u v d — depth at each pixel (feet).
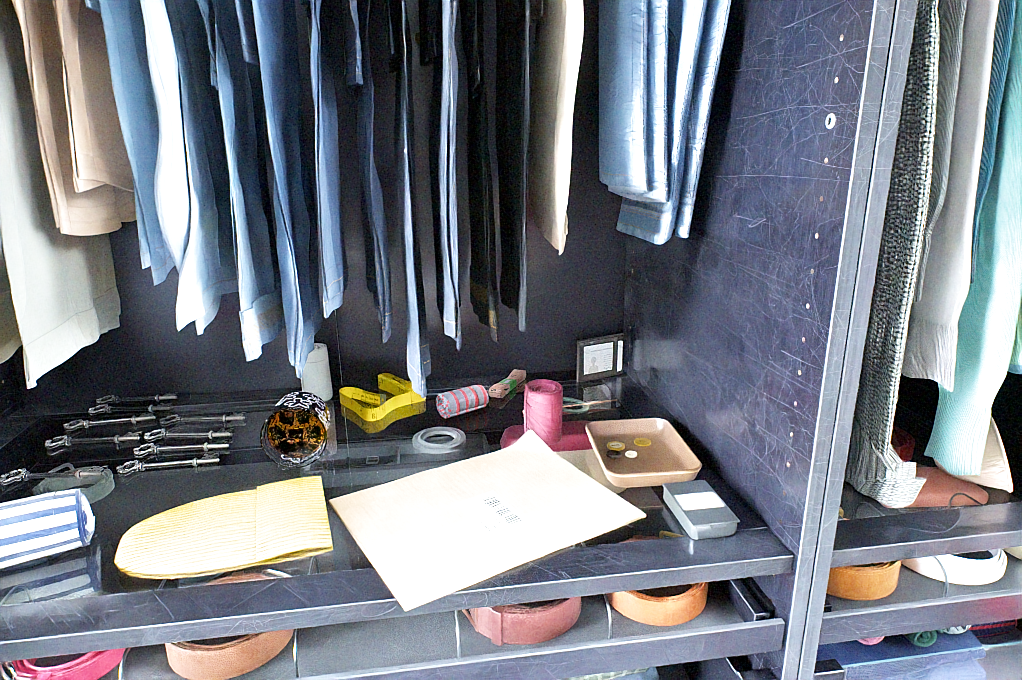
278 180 2.210
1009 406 3.223
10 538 2.064
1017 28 2.013
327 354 3.360
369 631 2.314
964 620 2.338
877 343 2.208
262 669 2.154
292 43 2.498
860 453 2.302
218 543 2.146
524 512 2.378
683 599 2.299
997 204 2.132
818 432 1.993
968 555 2.696
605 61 2.559
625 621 2.350
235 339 3.488
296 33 2.521
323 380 3.349
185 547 2.126
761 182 2.222
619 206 3.597
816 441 2.001
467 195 3.455
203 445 2.884
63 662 2.191
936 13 1.910
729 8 2.206
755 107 2.233
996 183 2.151
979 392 2.238
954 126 2.077
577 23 2.148
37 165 2.256
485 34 3.241
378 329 3.591
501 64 2.795
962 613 2.327
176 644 2.096
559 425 2.883
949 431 2.341
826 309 1.908
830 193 1.860
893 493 2.179
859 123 1.730
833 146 1.836
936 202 2.066
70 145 2.051
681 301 2.949
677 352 3.028
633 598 2.318
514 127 2.526
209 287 2.371
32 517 2.102
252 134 2.548
